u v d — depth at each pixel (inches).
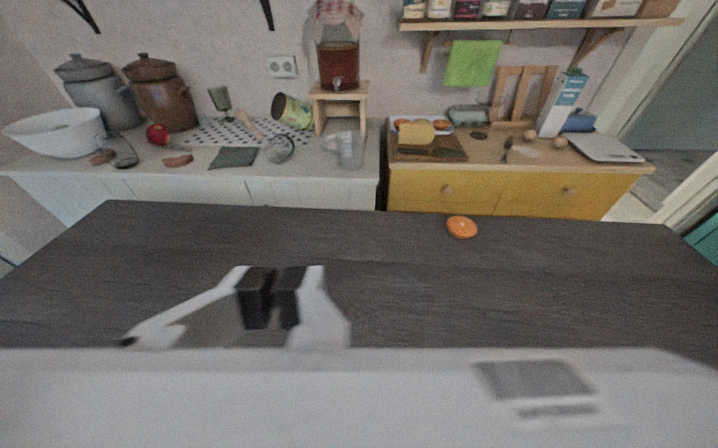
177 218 28.61
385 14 36.87
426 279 21.87
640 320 18.81
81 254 24.84
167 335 2.41
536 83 41.59
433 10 31.39
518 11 31.24
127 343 2.30
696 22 72.29
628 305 19.71
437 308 19.85
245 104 47.43
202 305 2.85
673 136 102.28
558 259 23.19
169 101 39.76
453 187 36.88
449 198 38.32
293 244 25.26
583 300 20.10
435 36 34.54
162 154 37.59
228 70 43.58
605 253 23.60
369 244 25.05
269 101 46.73
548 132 38.65
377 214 28.43
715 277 21.43
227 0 37.07
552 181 35.00
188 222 28.06
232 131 43.20
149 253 24.76
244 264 23.50
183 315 2.68
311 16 33.11
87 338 18.64
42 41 42.55
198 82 45.31
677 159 99.86
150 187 35.65
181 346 2.41
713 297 20.07
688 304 19.67
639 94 85.77
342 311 19.82
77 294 21.46
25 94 43.38
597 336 18.01
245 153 36.60
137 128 45.38
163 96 39.05
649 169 32.17
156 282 22.21
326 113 44.62
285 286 3.24
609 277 21.65
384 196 50.17
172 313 2.71
